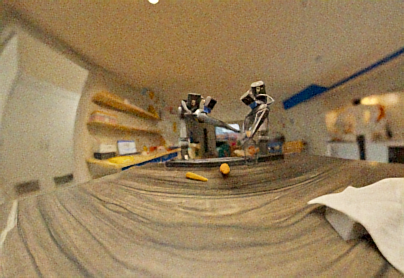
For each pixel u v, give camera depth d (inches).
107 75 30.51
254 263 2.14
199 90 87.84
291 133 105.83
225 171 16.75
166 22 17.96
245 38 25.51
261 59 35.66
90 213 3.76
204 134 254.18
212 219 6.37
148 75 42.42
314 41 17.18
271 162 20.84
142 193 10.04
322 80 38.95
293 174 11.63
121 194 8.65
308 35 16.13
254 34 23.13
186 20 18.53
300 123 88.24
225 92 94.61
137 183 12.85
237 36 25.03
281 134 143.35
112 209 5.54
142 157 34.91
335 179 5.78
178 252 3.17
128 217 5.29
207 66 42.58
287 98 103.21
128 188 10.62
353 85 24.73
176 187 12.88
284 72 42.16
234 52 33.23
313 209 4.08
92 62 20.45
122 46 21.04
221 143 243.24
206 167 23.92
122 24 13.50
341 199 2.22
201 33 24.01
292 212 4.90
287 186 9.04
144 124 65.71
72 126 35.72
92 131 25.50
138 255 2.33
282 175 12.49
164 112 101.14
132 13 11.70
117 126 34.85
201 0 12.69
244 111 168.79
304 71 36.68
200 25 20.82
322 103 55.22
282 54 29.74
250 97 11.60
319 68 29.98
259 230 4.37
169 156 58.90
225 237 4.36
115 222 4.20
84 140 21.51
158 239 3.92
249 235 4.17
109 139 34.62
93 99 24.98
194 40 26.81
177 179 16.14
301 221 3.66
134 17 13.09
